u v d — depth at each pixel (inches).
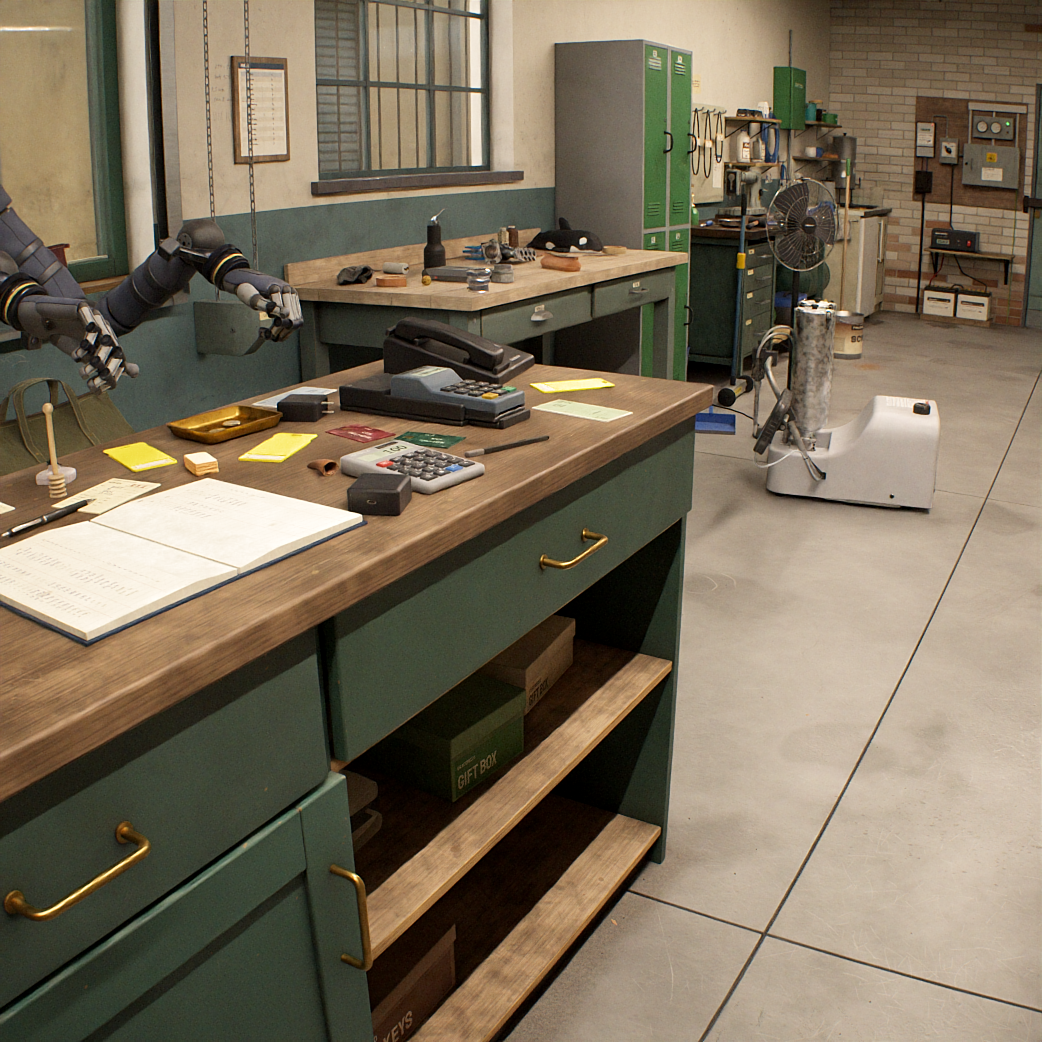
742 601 124.86
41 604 34.27
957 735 94.67
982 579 129.79
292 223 136.57
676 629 72.02
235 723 34.75
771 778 89.45
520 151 181.11
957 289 332.43
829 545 141.84
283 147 131.31
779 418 140.85
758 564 135.73
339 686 39.56
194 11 114.42
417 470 47.51
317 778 39.14
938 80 320.25
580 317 150.05
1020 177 315.66
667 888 76.01
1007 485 166.99
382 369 72.16
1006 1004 62.06
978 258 332.12
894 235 344.78
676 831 82.72
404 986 56.32
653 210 189.77
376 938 46.72
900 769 89.80
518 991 61.54
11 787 26.48
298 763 38.01
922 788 86.80
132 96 112.70
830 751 93.17
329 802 39.76
